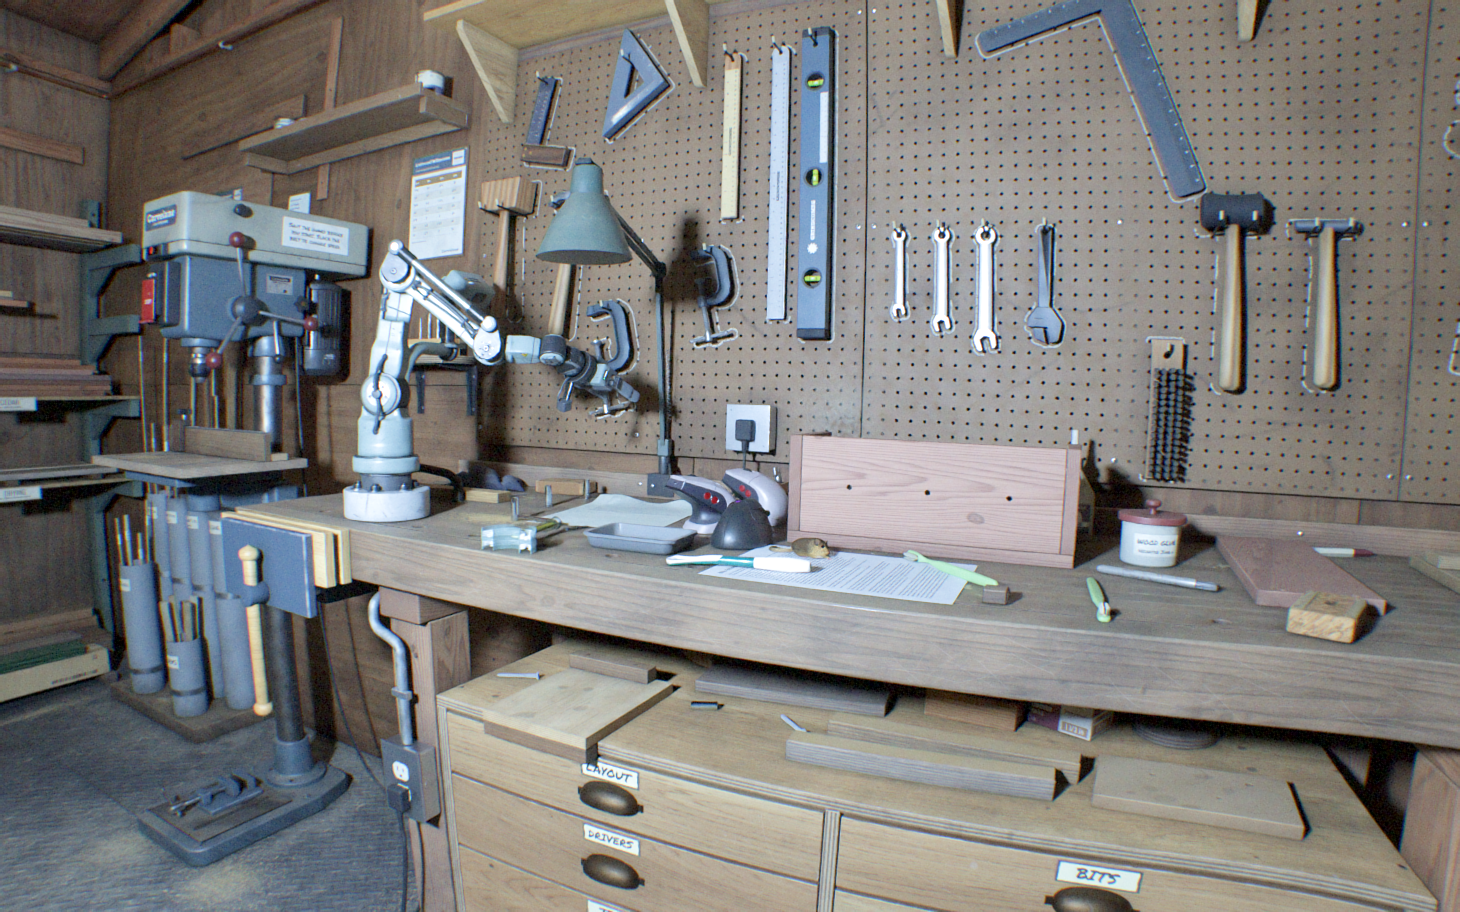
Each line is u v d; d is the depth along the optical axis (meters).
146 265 2.532
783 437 1.494
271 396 1.764
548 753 1.062
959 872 0.827
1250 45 1.095
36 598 2.516
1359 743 0.971
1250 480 1.154
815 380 1.460
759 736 1.061
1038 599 0.828
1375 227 1.043
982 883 0.816
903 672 0.787
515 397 1.757
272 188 2.154
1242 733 1.009
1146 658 0.684
